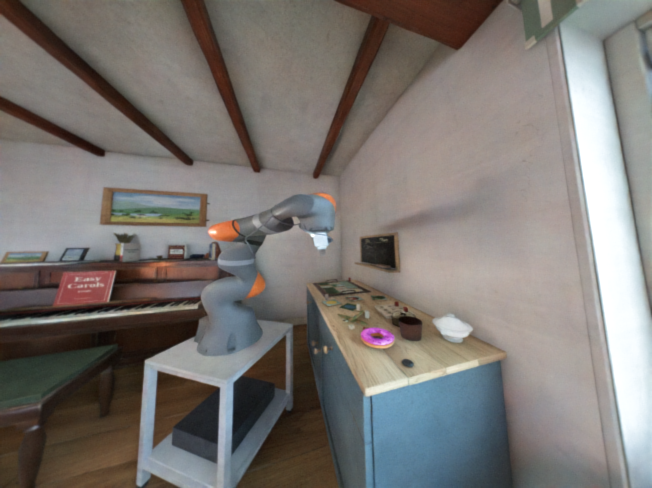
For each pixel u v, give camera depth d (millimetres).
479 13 530
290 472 617
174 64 778
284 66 791
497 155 517
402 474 383
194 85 880
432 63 746
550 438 410
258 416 719
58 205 1361
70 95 932
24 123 1140
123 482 594
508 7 490
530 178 446
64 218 1364
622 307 366
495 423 469
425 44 708
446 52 681
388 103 1002
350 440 470
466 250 603
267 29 655
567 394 386
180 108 1026
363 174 1412
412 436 398
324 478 600
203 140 1338
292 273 1810
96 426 781
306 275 1849
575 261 376
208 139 1326
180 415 829
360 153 1471
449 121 668
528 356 448
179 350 672
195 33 624
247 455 595
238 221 599
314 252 1894
